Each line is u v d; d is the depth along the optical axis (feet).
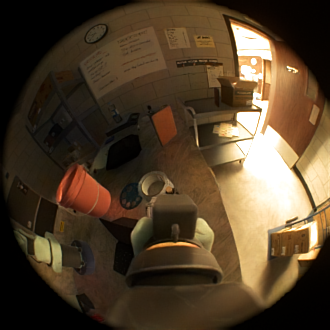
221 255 0.581
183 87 2.819
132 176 1.405
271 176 3.282
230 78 2.077
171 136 1.683
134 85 2.521
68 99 1.928
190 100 3.135
